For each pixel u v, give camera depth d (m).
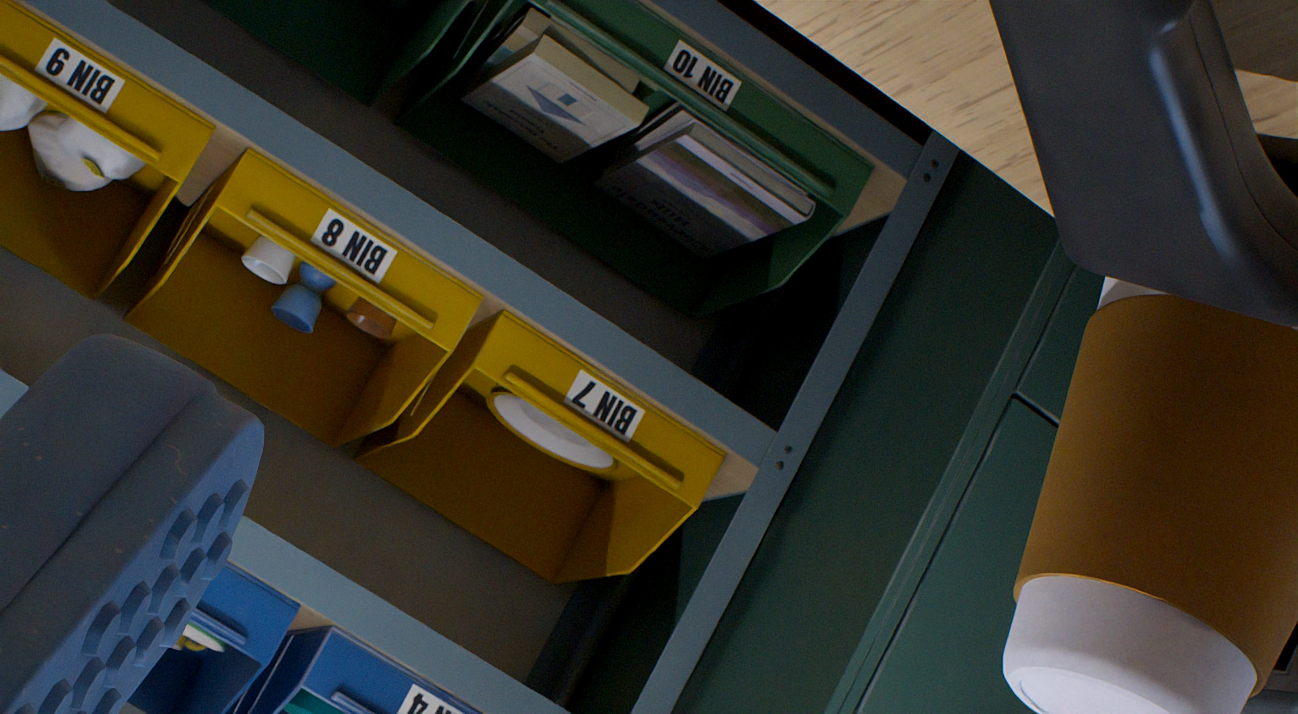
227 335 2.357
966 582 1.909
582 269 2.501
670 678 2.131
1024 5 0.325
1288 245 0.362
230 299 2.358
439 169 2.460
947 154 2.205
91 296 2.321
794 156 2.185
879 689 1.888
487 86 2.274
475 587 2.471
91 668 0.115
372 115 2.441
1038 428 1.927
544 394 2.108
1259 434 0.390
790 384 2.368
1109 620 0.393
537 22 2.164
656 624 2.355
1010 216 2.060
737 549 2.148
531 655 2.488
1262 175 0.356
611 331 2.119
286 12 2.371
